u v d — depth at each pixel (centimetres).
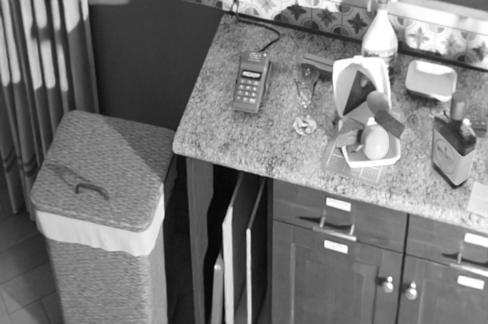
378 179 297.8
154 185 335.3
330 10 331.3
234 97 313.0
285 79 323.4
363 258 314.5
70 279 352.2
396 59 328.4
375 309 325.5
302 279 328.3
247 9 340.9
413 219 299.6
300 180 300.5
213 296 351.1
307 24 337.0
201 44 355.4
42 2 352.1
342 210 306.0
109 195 332.7
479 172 299.3
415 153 304.1
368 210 302.9
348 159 299.1
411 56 329.2
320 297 330.0
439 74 322.6
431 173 299.3
